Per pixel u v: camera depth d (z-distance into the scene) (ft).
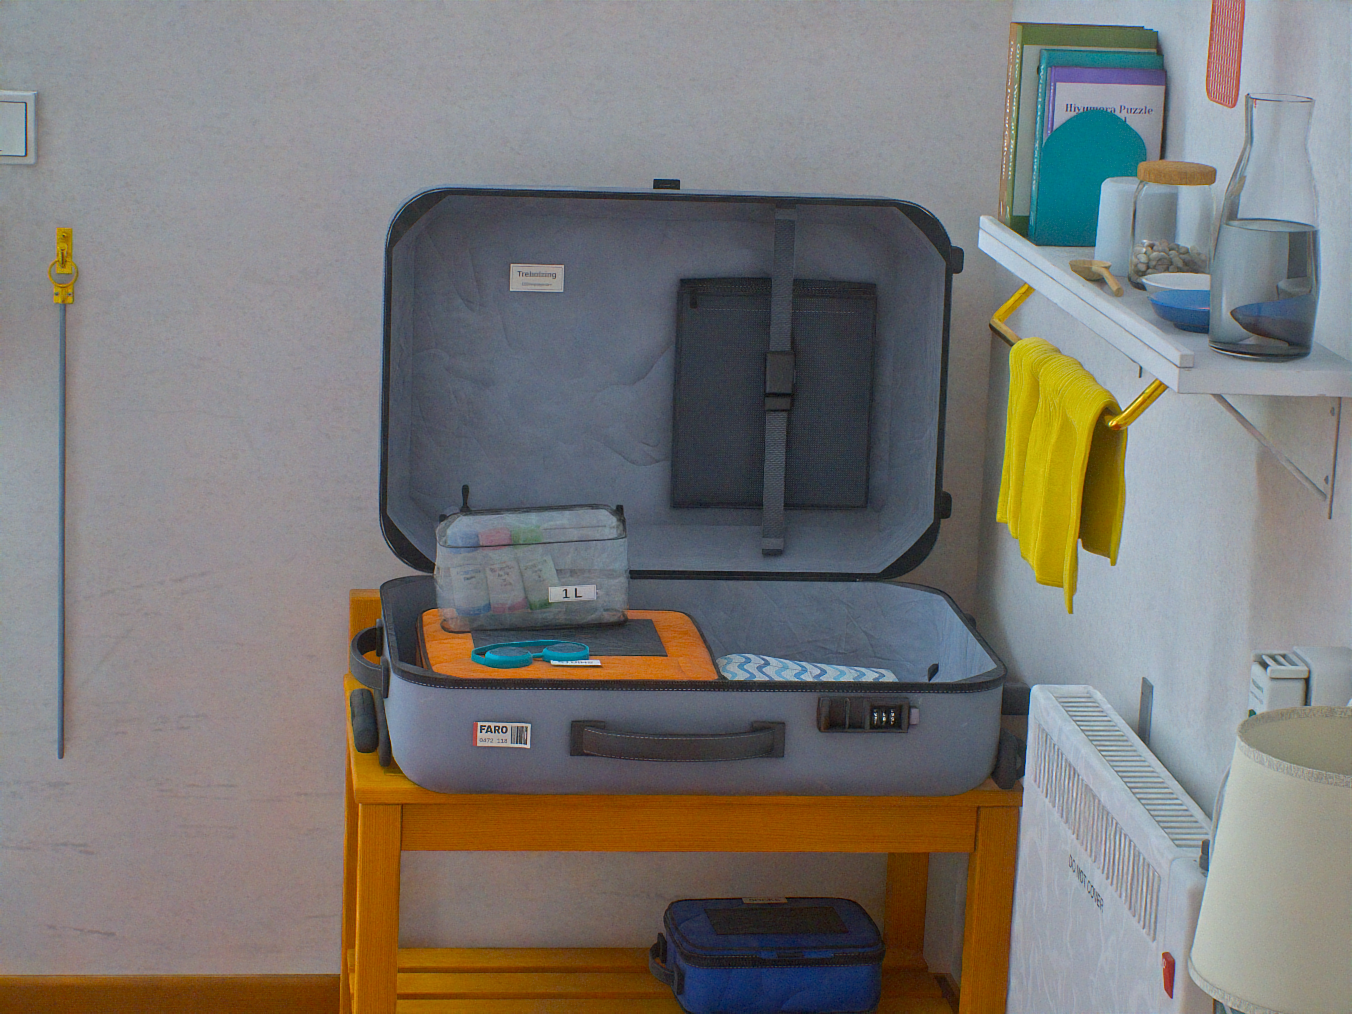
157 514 12.821
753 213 12.780
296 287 12.696
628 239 12.784
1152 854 9.534
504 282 12.752
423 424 12.800
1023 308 12.536
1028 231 10.759
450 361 12.775
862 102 12.799
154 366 12.697
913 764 11.398
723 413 12.934
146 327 12.661
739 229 12.829
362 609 12.733
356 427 12.839
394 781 11.490
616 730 11.243
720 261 12.840
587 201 12.657
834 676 12.406
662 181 12.583
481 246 12.720
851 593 12.663
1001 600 12.820
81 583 12.843
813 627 12.675
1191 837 9.537
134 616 12.896
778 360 12.769
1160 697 10.611
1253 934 7.325
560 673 11.495
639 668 11.591
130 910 13.147
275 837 13.153
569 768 11.258
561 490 12.905
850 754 11.361
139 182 12.541
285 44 12.495
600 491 12.924
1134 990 9.701
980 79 12.834
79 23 12.390
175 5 12.417
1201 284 9.719
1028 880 11.004
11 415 12.673
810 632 12.677
